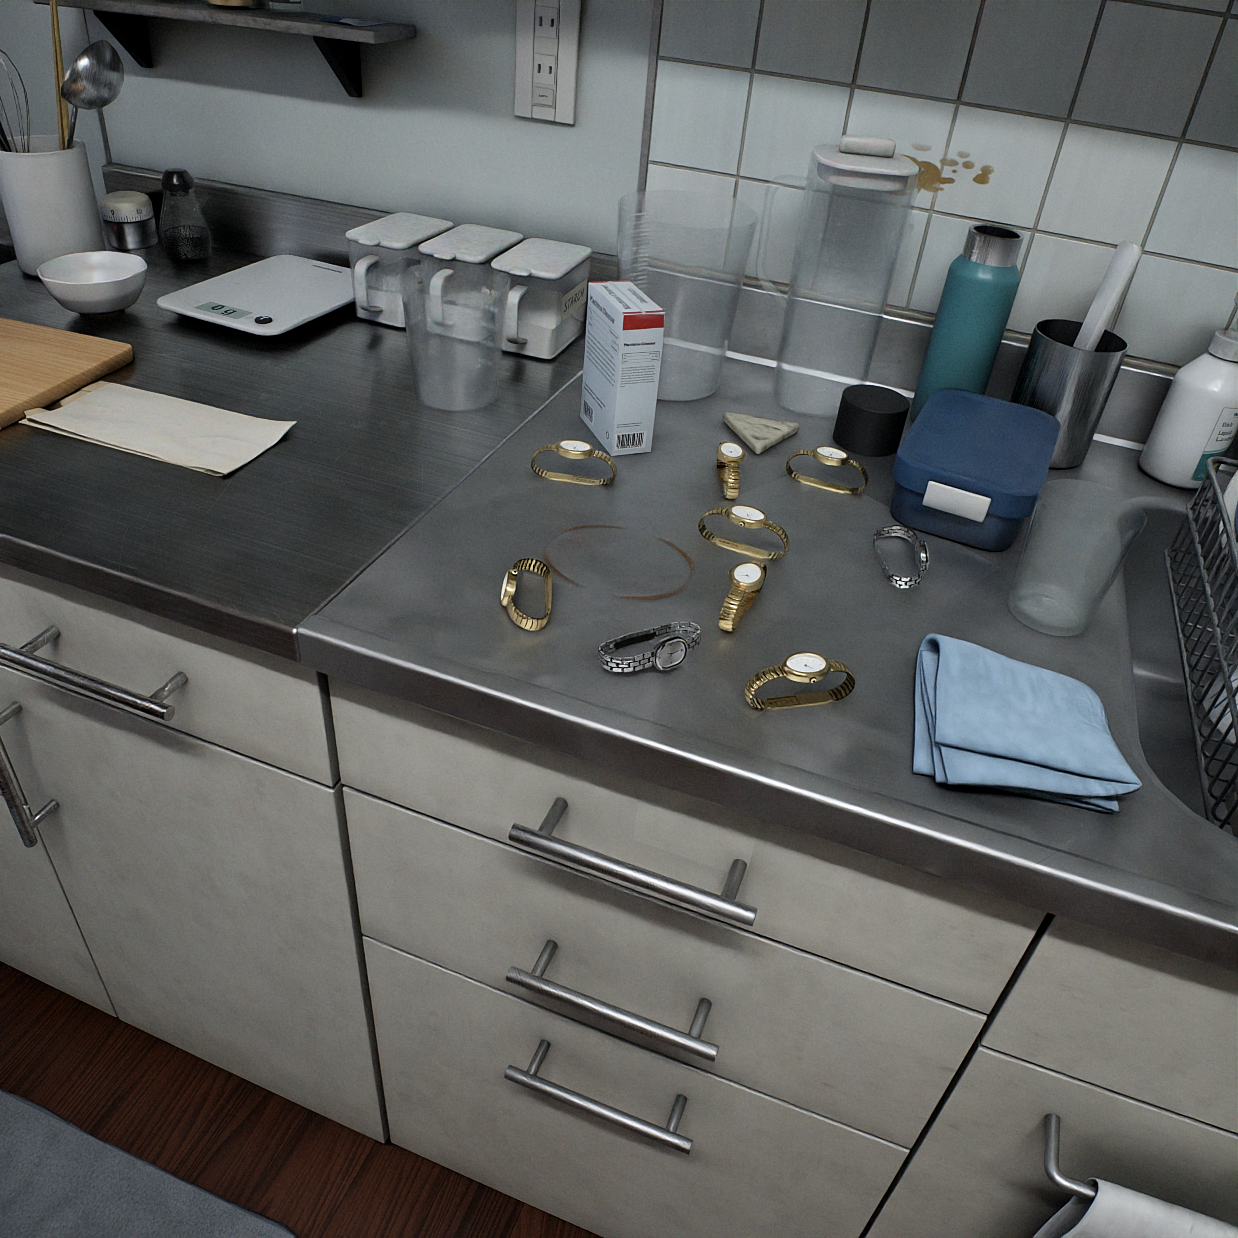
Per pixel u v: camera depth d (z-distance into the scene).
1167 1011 0.582
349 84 1.071
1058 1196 0.722
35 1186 1.110
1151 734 0.916
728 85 0.958
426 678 0.621
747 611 0.703
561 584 0.711
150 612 0.688
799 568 0.755
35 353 0.920
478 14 1.005
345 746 0.727
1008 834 0.548
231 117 1.170
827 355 1.056
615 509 0.803
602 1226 1.035
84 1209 1.096
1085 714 0.610
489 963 0.821
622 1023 0.719
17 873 1.071
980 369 0.929
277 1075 1.114
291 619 0.652
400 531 0.750
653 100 0.992
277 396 0.921
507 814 0.702
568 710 0.600
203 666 0.730
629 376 0.836
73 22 1.173
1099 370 0.871
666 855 0.665
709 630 0.681
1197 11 0.796
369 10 1.042
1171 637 0.963
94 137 1.254
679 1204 0.943
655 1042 0.798
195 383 0.930
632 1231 1.016
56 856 1.008
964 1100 0.697
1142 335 0.947
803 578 0.744
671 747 0.581
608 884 0.707
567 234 1.103
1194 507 0.885
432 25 1.028
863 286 1.018
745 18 0.920
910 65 0.893
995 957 0.608
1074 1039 0.623
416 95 1.076
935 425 0.851
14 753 0.918
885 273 1.003
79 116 1.244
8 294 1.079
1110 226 0.906
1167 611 0.952
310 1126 1.202
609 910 0.722
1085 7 0.822
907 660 0.672
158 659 0.747
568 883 0.721
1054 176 0.901
